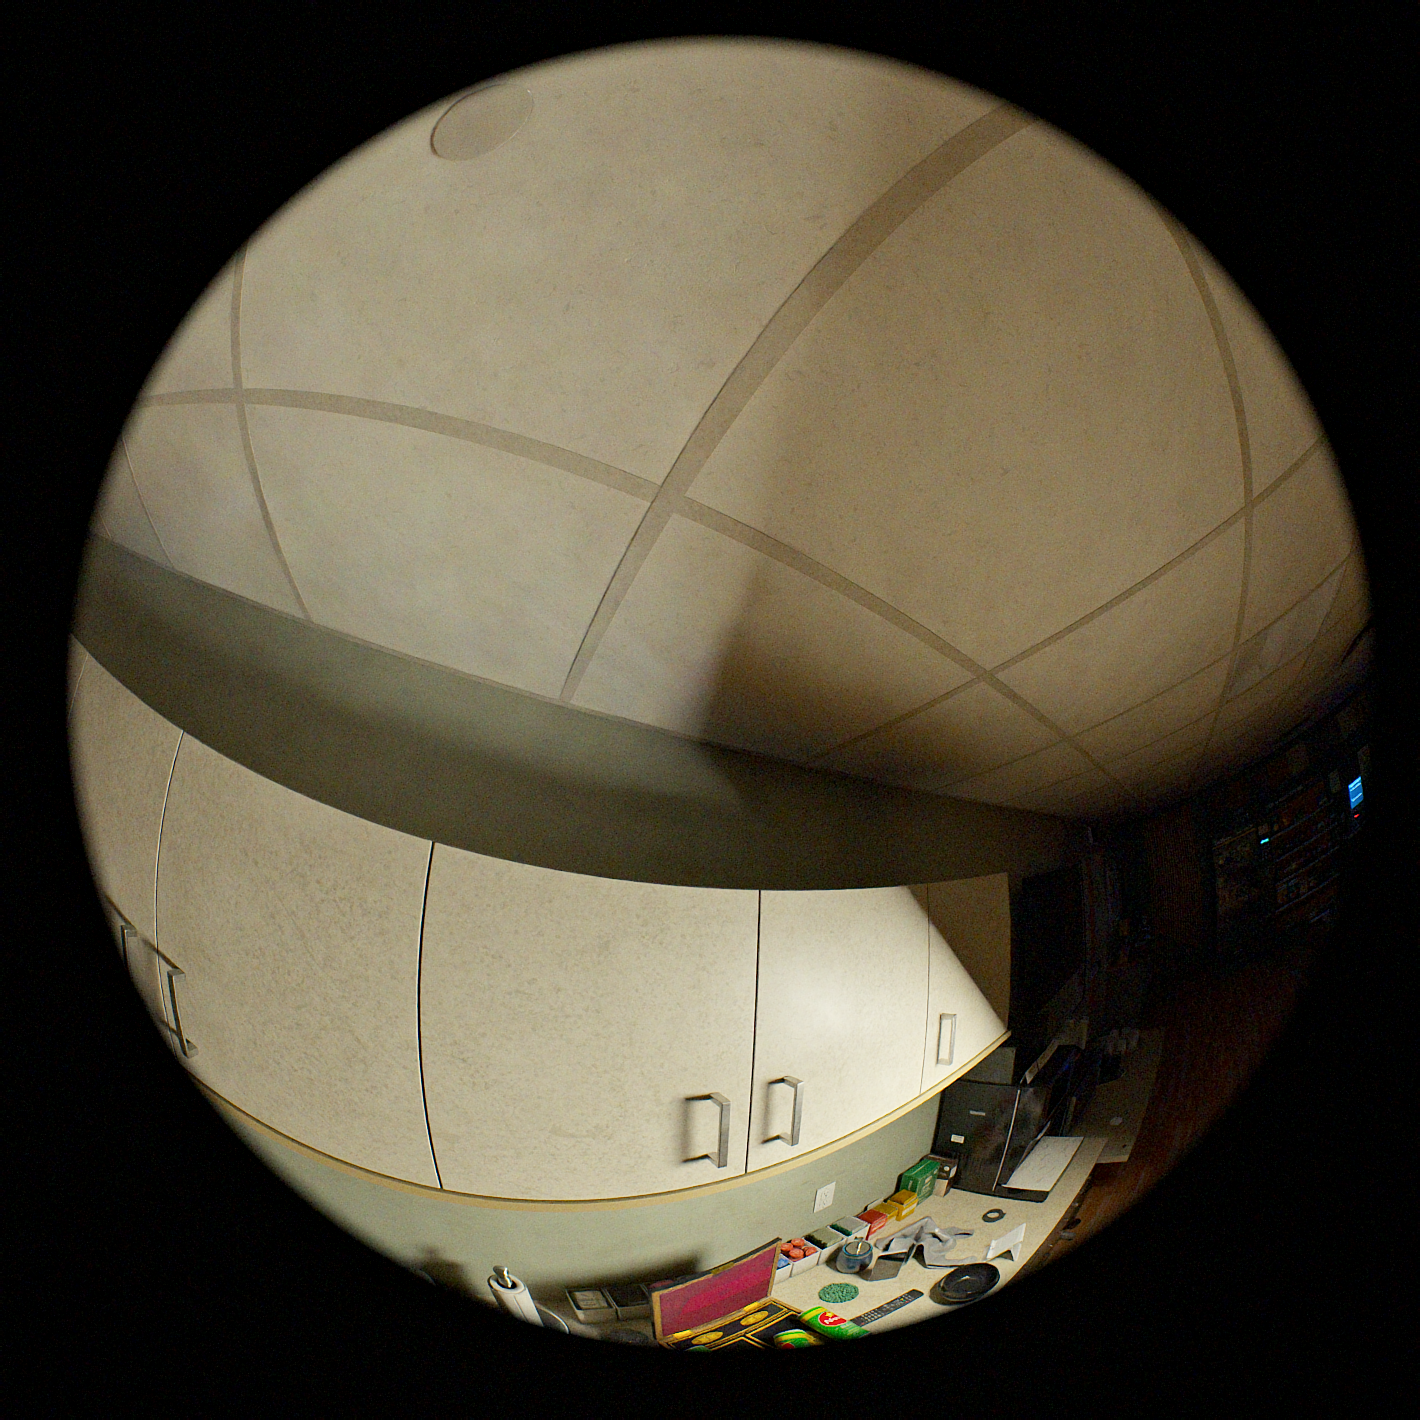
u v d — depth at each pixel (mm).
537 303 192
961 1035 526
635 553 445
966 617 508
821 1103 361
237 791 193
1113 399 187
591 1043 298
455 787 624
